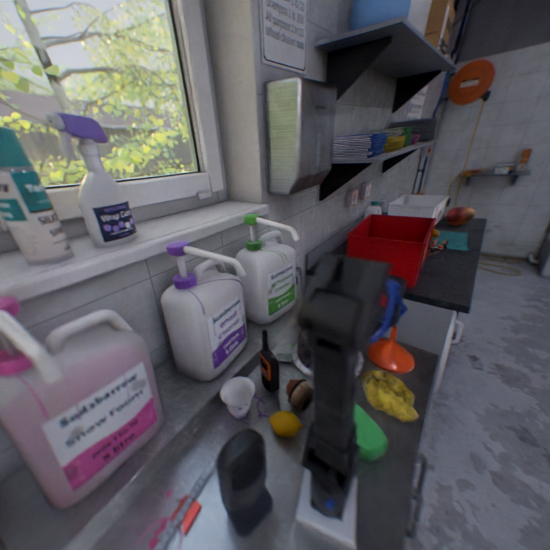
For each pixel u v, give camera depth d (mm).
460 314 2553
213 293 644
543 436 1602
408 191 3071
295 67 972
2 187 476
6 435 541
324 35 1081
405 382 752
